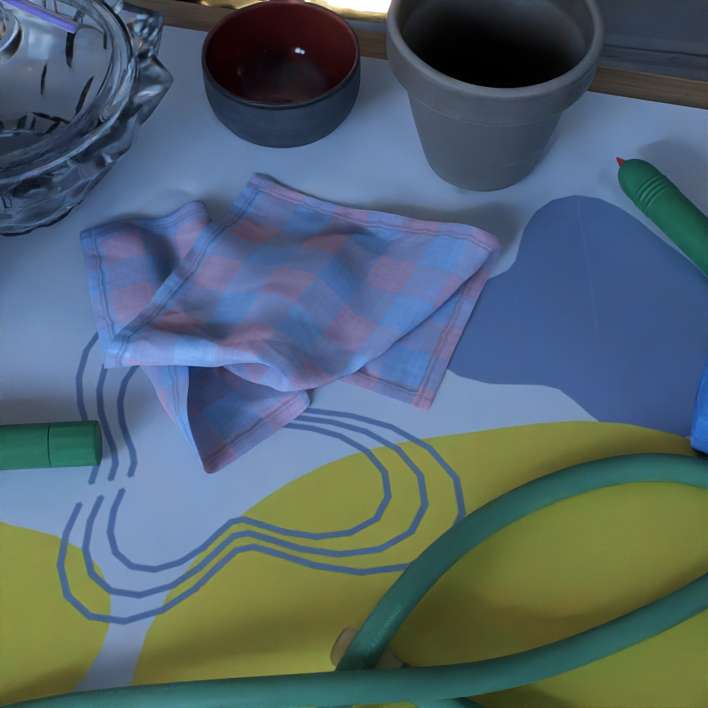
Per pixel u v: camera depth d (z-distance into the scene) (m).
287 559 0.596
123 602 0.584
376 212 0.713
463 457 0.628
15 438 0.610
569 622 0.577
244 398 0.648
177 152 0.753
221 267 0.681
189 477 0.623
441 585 0.588
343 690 0.517
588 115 0.769
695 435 0.610
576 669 0.564
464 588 0.587
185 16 0.830
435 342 0.668
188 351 0.634
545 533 0.603
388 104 0.776
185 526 0.607
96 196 0.733
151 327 0.650
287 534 0.604
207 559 0.597
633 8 1.686
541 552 0.598
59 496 0.617
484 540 0.601
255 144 0.756
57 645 0.572
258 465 0.626
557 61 0.710
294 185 0.737
